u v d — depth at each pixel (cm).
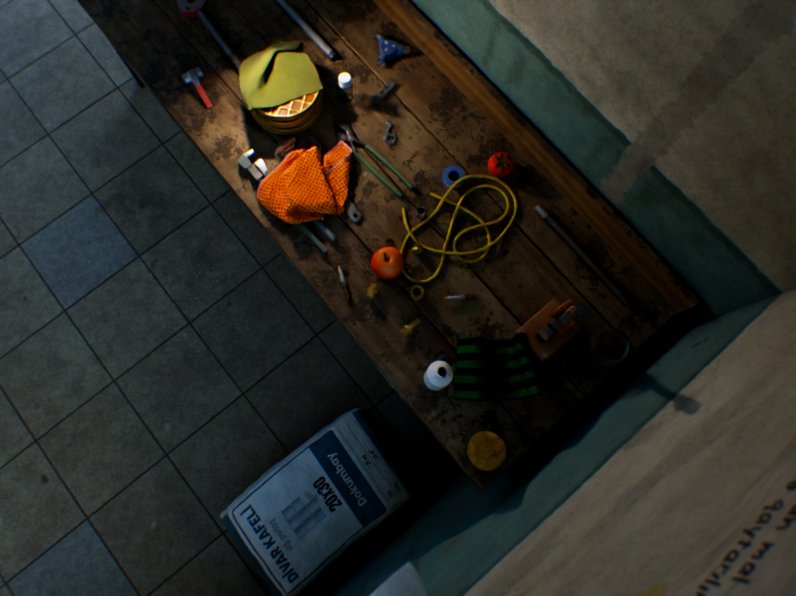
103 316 216.4
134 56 146.9
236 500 178.7
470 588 92.3
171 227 225.4
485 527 117.6
